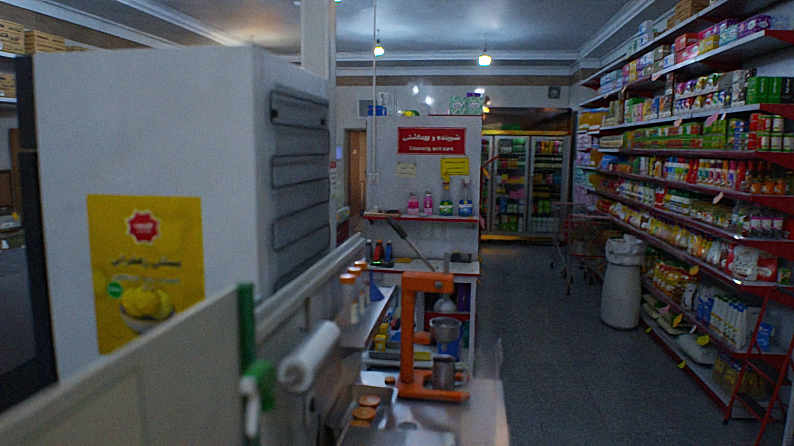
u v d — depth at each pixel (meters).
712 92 3.663
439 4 5.944
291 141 1.283
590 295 6.079
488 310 5.495
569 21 6.595
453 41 8.046
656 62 4.789
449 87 9.742
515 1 5.752
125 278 1.191
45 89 1.157
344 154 10.195
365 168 13.778
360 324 1.504
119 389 0.559
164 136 1.130
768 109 2.962
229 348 0.833
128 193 1.161
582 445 2.963
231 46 1.082
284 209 1.300
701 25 4.089
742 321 3.273
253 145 1.104
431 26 7.056
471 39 7.870
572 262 7.855
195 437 0.727
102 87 1.136
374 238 3.887
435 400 1.731
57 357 1.250
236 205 1.127
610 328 4.950
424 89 9.812
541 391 3.649
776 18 3.011
